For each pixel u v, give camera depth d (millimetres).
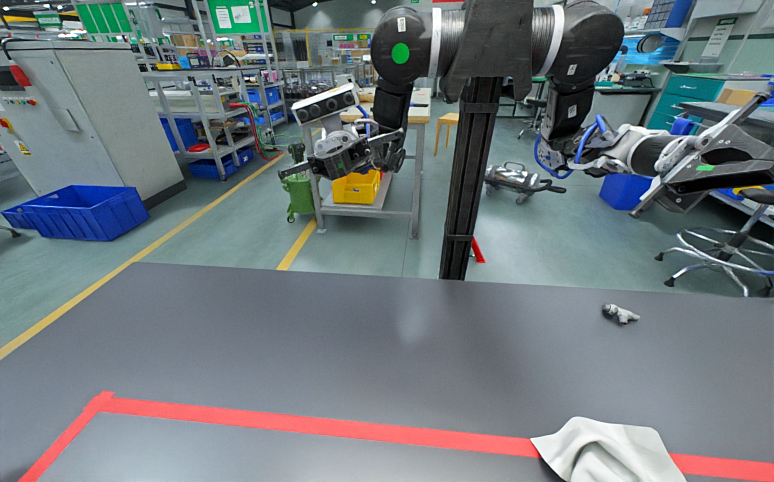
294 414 441
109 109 2268
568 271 1843
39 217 2168
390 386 475
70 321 602
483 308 615
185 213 2595
